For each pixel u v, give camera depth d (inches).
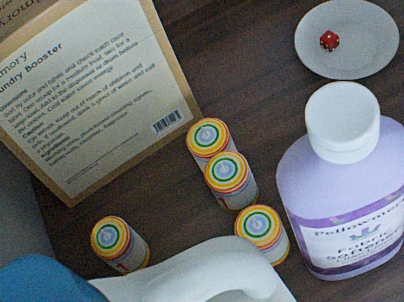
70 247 20.60
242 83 23.83
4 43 13.38
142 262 19.94
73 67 16.13
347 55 24.09
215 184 19.40
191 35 24.93
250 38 24.84
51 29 14.39
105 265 20.36
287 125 22.99
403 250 20.89
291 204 14.23
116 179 21.88
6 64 13.98
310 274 20.46
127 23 16.39
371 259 19.22
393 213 16.38
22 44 13.94
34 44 14.30
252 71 24.09
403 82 23.93
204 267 12.30
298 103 23.43
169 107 20.91
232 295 14.73
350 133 12.30
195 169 22.12
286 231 21.13
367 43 24.37
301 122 23.06
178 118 21.78
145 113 20.24
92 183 21.08
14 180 20.28
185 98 21.14
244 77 23.95
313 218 14.57
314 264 18.46
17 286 9.28
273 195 21.72
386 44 23.97
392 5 25.71
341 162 12.95
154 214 21.29
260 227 18.73
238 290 14.86
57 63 15.52
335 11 24.65
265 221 18.82
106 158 20.59
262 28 25.08
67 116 17.50
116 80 17.94
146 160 22.26
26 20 13.58
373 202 14.78
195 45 24.68
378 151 13.70
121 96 18.69
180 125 22.20
